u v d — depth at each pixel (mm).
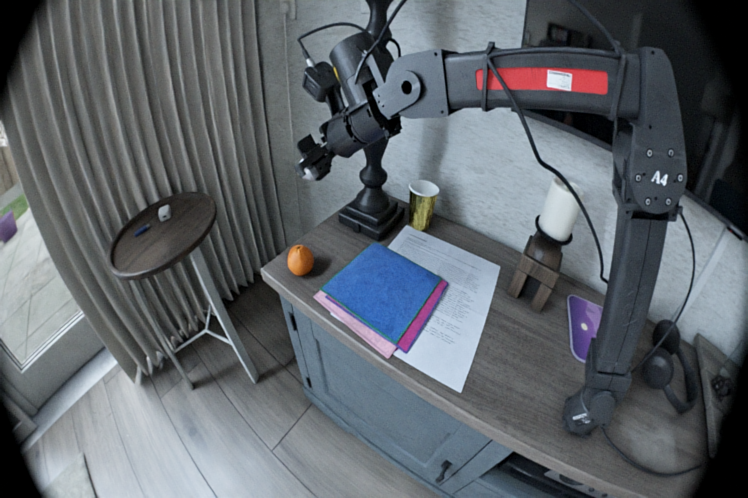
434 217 736
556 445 294
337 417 790
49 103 337
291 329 672
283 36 813
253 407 854
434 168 725
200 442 722
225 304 1197
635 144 137
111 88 493
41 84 316
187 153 858
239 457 713
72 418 600
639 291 182
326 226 689
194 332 1060
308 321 578
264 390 909
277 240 1398
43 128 352
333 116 358
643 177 141
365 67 281
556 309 492
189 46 672
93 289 612
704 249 310
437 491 627
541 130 508
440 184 736
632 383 338
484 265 593
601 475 240
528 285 508
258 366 980
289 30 787
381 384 507
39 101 323
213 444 727
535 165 551
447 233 682
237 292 1211
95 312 656
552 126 488
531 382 378
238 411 834
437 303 510
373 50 283
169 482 589
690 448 197
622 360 216
